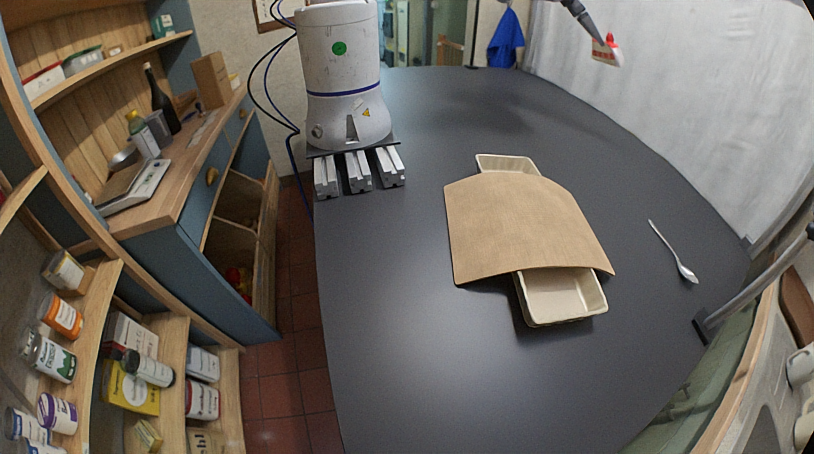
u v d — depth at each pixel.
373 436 0.220
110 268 0.407
